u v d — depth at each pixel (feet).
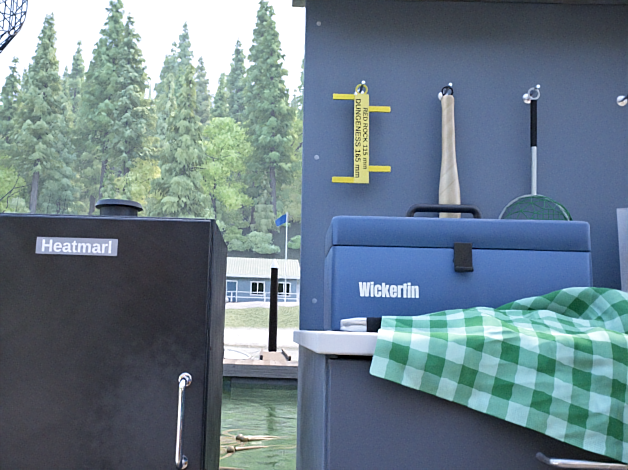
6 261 3.112
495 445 2.368
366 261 3.142
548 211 4.160
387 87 4.591
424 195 4.461
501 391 2.324
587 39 4.619
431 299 3.096
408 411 2.393
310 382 3.166
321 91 4.596
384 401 2.401
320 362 2.641
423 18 4.669
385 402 2.400
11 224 3.141
